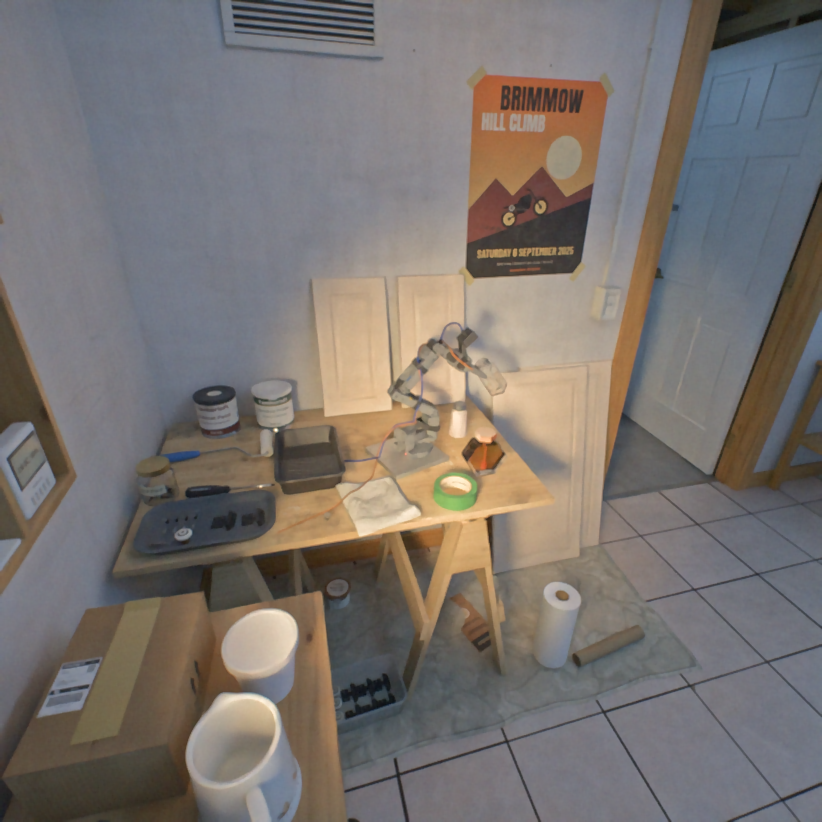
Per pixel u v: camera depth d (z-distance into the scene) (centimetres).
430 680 148.8
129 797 55.3
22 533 46.5
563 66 133.1
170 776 55.2
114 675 59.2
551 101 136.4
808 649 162.0
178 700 57.2
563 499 189.4
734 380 232.7
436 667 152.7
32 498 49.9
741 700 145.4
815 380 219.4
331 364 146.4
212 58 111.7
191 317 136.2
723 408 240.4
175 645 63.3
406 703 142.1
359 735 133.7
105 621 66.4
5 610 64.1
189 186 121.8
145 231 123.6
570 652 158.7
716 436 246.2
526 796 121.6
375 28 116.3
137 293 129.6
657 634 165.7
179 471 122.1
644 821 117.4
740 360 228.4
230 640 65.3
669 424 278.4
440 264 149.2
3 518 45.3
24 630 67.7
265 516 106.4
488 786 123.4
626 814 118.6
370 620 168.2
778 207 204.5
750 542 209.4
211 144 119.1
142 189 119.4
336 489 116.7
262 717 57.4
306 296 142.3
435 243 145.7
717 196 233.6
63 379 86.9
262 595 109.5
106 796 54.3
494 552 186.2
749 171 216.0
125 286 125.7
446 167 136.7
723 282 234.1
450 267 150.5
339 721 134.4
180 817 55.3
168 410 146.5
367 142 128.4
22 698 65.6
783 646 162.7
